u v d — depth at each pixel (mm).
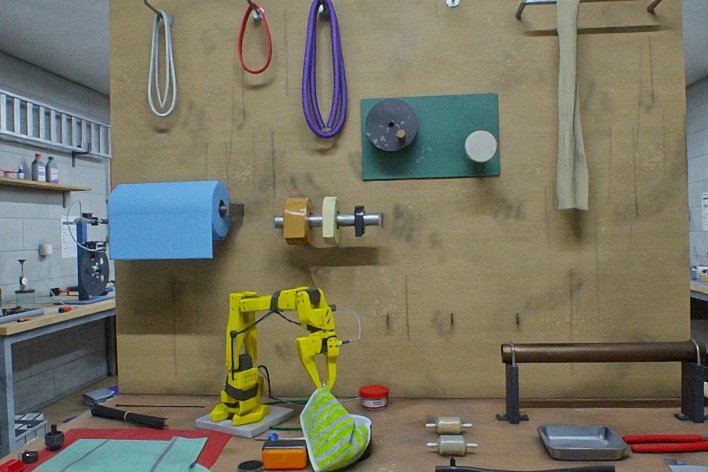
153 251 1159
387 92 1250
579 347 1070
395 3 1246
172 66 1266
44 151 3670
